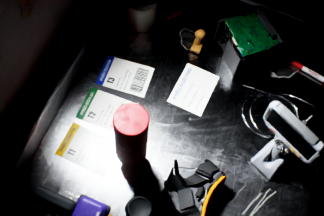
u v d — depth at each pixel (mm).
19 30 912
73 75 1151
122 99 1167
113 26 1285
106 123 1128
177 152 1110
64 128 1111
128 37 1270
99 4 1368
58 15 1090
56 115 1126
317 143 869
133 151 938
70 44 1257
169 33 1291
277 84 1241
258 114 1187
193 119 1160
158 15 1322
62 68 1267
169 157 1101
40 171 1048
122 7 1325
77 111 1138
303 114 1201
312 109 1212
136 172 1073
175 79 1215
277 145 1000
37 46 1038
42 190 794
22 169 1018
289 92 1232
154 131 1132
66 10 1128
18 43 931
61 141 1093
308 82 1257
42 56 1091
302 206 1068
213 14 1345
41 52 1075
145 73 1213
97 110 1144
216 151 1122
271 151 1068
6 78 936
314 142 866
